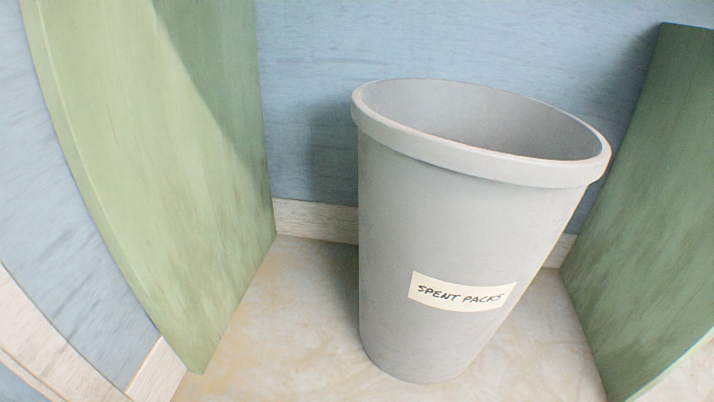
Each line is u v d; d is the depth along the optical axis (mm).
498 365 481
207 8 339
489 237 246
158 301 334
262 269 660
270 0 461
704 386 369
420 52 480
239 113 488
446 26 447
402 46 479
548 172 195
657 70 366
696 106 290
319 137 603
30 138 181
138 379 329
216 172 446
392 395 442
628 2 347
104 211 245
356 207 682
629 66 407
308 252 714
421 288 310
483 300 300
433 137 214
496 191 219
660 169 372
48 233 210
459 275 281
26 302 183
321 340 524
